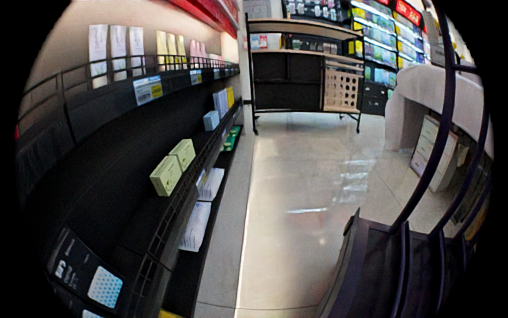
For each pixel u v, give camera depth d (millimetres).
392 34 1129
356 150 1032
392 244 230
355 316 126
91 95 88
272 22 828
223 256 479
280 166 929
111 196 214
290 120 1625
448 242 118
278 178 837
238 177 865
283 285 375
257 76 1080
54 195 75
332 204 644
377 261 211
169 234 240
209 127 653
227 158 846
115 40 127
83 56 97
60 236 52
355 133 1300
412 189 599
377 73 1649
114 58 107
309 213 620
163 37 259
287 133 1333
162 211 287
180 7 350
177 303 246
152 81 194
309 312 277
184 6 359
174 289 281
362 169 834
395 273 165
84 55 99
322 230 538
